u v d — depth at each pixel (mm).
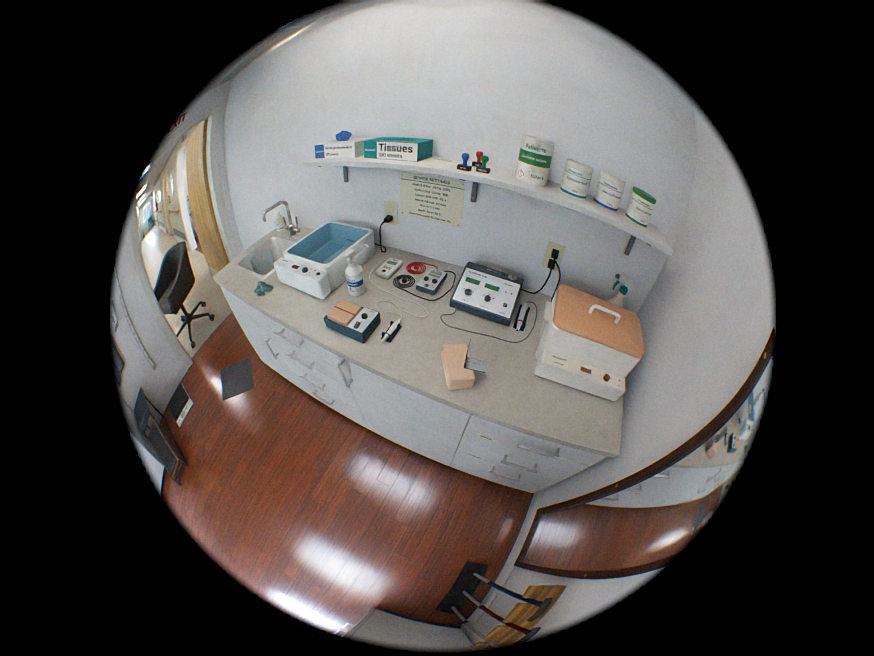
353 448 1404
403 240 1220
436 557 977
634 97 396
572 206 643
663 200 608
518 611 325
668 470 367
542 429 686
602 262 891
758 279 153
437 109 746
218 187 1349
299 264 974
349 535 1015
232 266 1135
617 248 825
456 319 965
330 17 318
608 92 447
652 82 263
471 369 754
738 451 104
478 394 761
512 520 1145
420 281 1059
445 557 979
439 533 1088
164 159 1210
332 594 648
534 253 1003
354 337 854
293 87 758
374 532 1055
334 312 868
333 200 1208
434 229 1116
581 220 829
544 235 934
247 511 922
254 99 814
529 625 231
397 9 345
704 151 296
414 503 1209
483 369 756
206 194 1327
